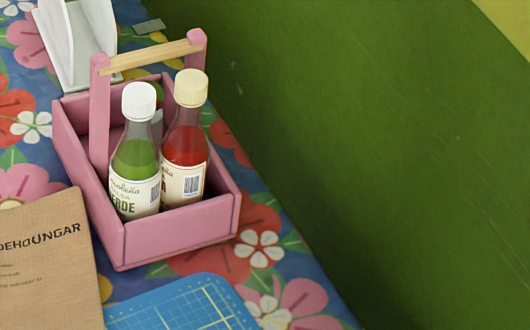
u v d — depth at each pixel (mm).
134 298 1170
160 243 1187
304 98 1354
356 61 1224
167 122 1320
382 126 1207
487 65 1013
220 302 1165
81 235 1198
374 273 1296
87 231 1198
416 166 1163
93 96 1155
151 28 1447
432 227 1161
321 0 1261
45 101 1365
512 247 1039
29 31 1448
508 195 1027
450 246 1138
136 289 1181
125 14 1468
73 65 1397
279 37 1374
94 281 1158
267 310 1160
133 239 1169
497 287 1075
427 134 1131
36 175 1287
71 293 1156
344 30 1232
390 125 1192
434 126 1116
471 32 1023
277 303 1165
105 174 1229
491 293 1087
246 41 1459
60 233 1207
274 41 1388
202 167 1173
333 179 1336
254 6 1414
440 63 1081
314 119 1344
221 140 1320
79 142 1235
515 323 1059
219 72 1557
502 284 1066
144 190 1164
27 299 1165
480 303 1109
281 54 1380
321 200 1376
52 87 1380
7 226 1233
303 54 1330
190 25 1607
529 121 974
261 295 1173
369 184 1261
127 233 1160
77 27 1443
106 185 1240
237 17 1465
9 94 1373
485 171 1053
